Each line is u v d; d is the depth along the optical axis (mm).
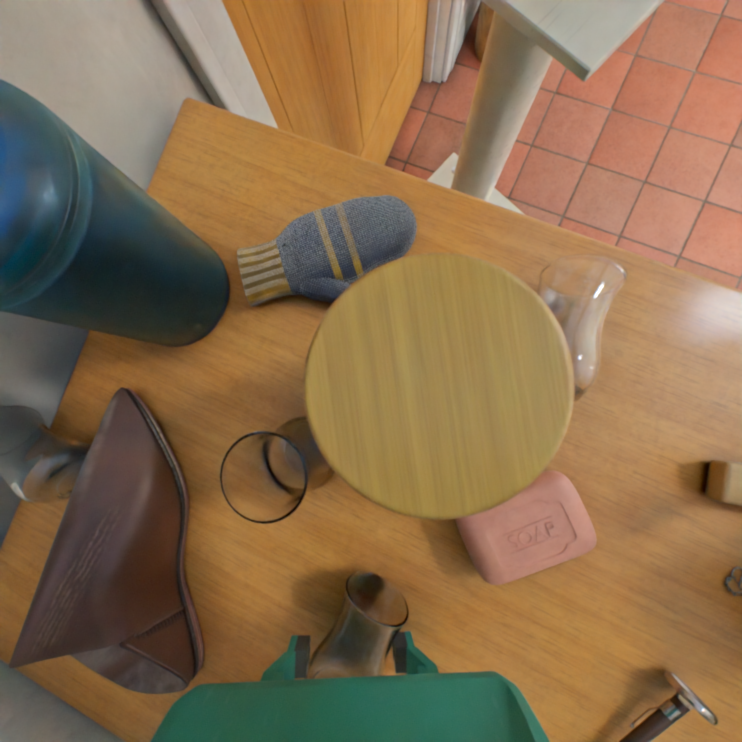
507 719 141
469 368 84
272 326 247
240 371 249
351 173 241
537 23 285
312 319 243
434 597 228
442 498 84
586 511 197
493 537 197
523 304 83
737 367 207
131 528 204
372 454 87
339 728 136
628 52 930
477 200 230
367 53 639
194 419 253
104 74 222
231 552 247
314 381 89
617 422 215
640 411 214
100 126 233
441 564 227
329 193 243
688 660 207
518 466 82
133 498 211
